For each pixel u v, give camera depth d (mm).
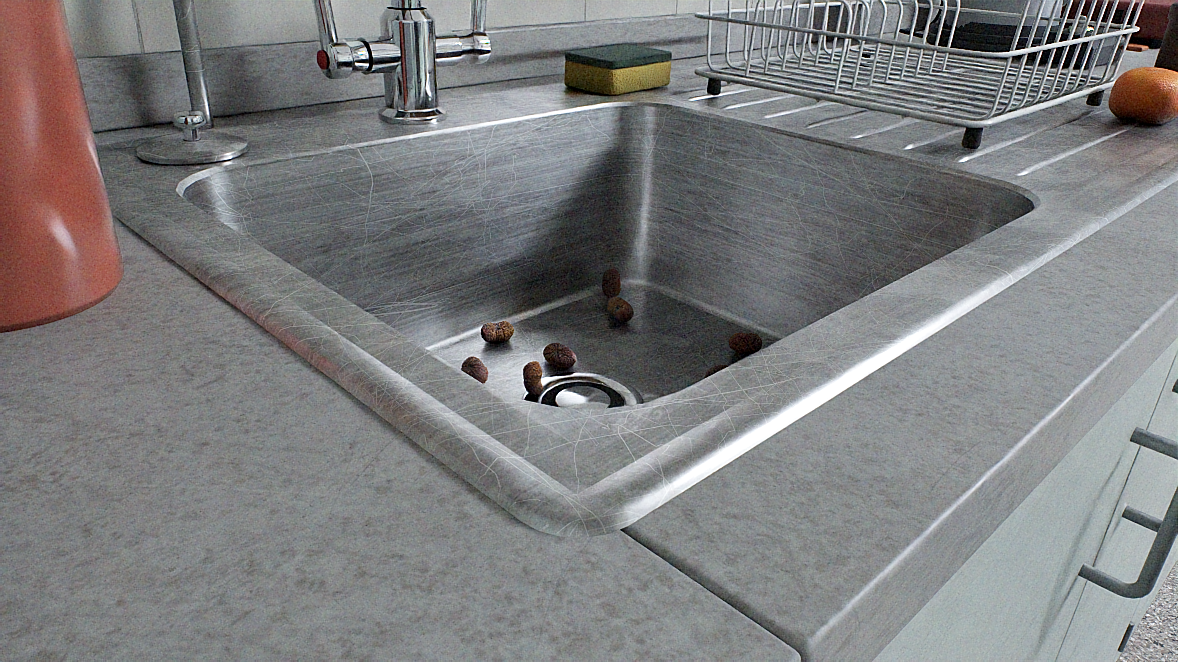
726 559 227
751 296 741
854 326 355
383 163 611
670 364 681
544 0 857
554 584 216
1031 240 460
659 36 972
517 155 696
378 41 623
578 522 234
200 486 247
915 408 301
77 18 583
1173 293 407
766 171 701
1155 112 767
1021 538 388
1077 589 600
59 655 190
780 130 685
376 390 291
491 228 699
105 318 342
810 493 254
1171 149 670
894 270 640
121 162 532
